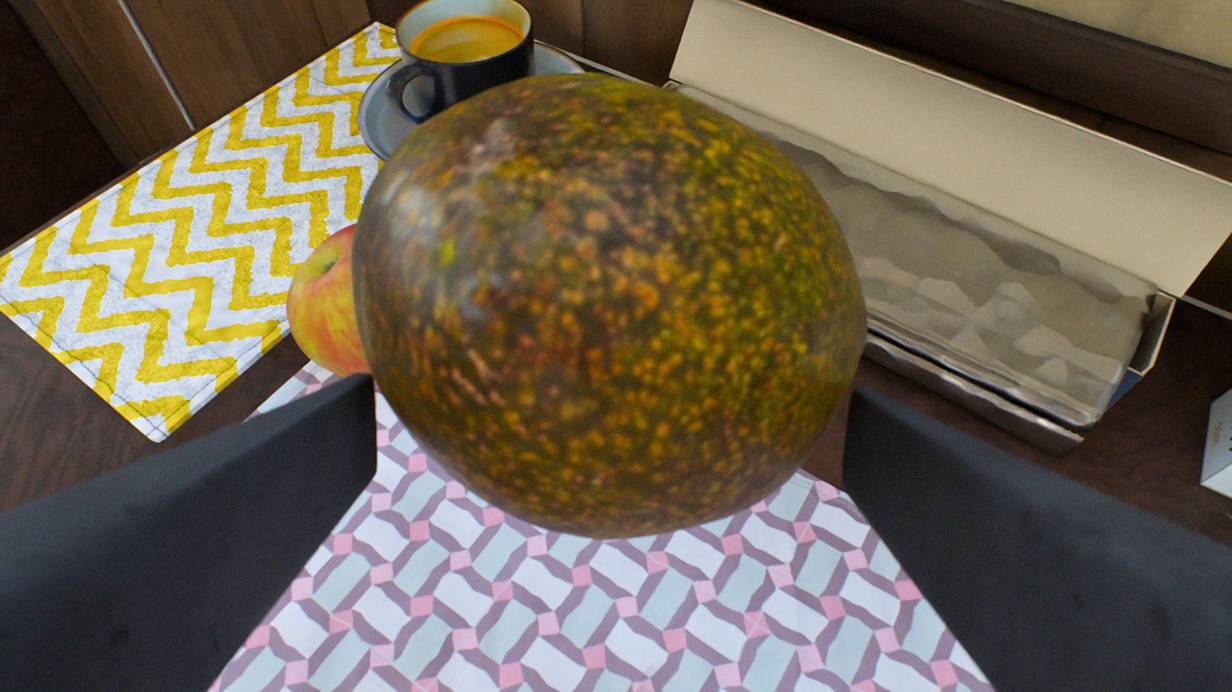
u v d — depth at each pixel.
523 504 0.092
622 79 0.098
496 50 0.424
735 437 0.089
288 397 0.342
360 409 0.105
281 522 0.079
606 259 0.078
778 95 0.386
